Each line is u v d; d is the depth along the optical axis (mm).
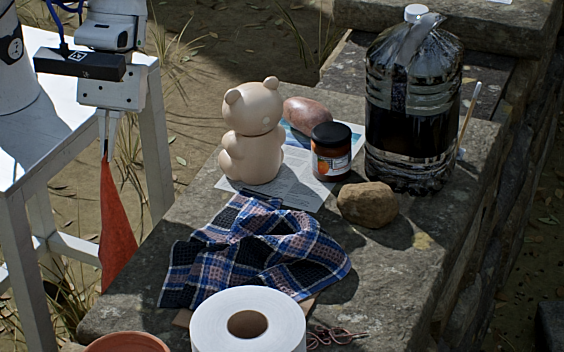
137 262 1581
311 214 1655
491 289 2253
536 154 2578
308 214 1546
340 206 1637
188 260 1560
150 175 2139
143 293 1526
